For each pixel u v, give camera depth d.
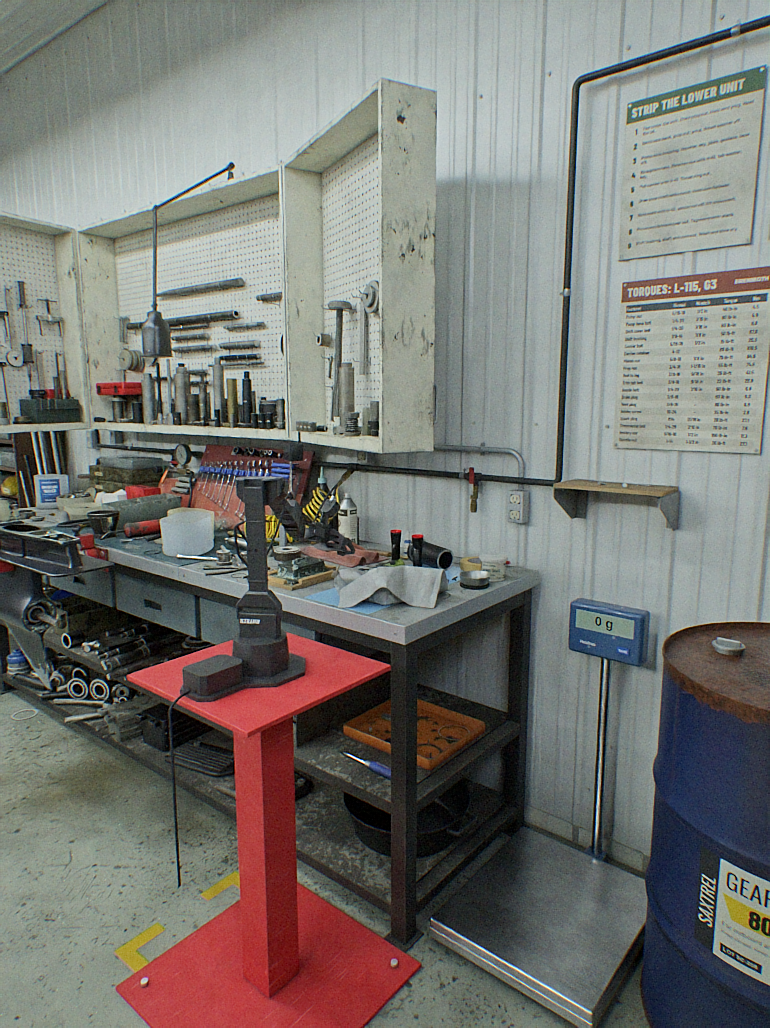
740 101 1.684
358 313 2.282
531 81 2.018
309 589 1.975
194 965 1.762
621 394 1.961
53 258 3.377
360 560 2.281
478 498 2.326
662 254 1.842
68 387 3.485
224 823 2.363
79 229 3.289
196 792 2.399
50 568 2.030
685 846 1.440
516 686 2.216
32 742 2.927
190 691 1.454
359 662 1.636
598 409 2.013
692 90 1.747
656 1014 1.574
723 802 1.343
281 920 1.668
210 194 2.694
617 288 1.939
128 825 2.356
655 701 2.022
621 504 2.012
